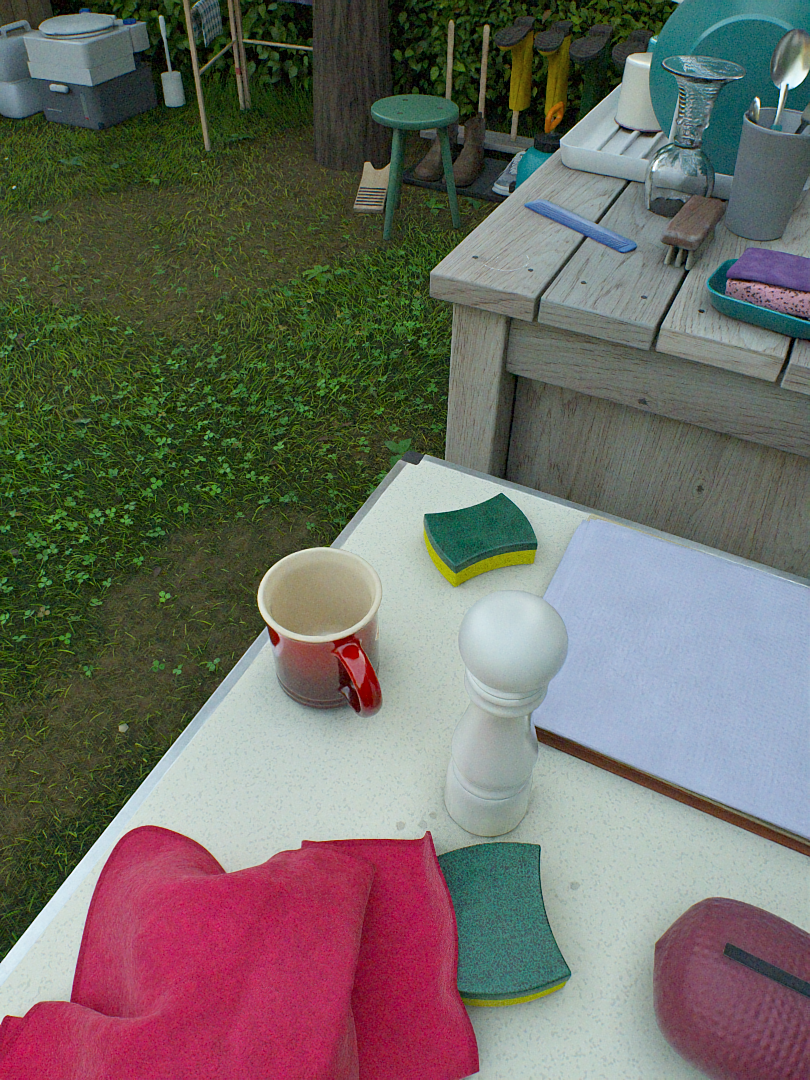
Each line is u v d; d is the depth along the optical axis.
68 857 1.220
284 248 2.697
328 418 2.019
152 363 2.195
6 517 1.759
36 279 2.546
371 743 0.584
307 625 0.637
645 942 0.486
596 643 0.626
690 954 0.420
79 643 1.514
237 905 0.444
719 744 0.563
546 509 0.763
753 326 0.717
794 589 0.664
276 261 2.628
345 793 0.556
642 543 0.702
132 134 3.520
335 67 2.947
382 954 0.474
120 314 2.384
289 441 1.953
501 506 0.724
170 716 1.403
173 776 0.564
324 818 0.543
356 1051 0.426
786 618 0.643
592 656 0.617
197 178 3.103
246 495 1.796
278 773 0.567
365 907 0.481
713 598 0.659
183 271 2.579
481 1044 0.446
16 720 1.393
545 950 0.456
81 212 2.916
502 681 0.405
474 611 0.421
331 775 0.566
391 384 2.126
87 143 3.443
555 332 0.800
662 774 0.548
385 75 3.029
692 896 0.506
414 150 3.330
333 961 0.429
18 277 2.557
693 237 0.764
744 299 0.711
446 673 0.629
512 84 3.080
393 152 2.563
